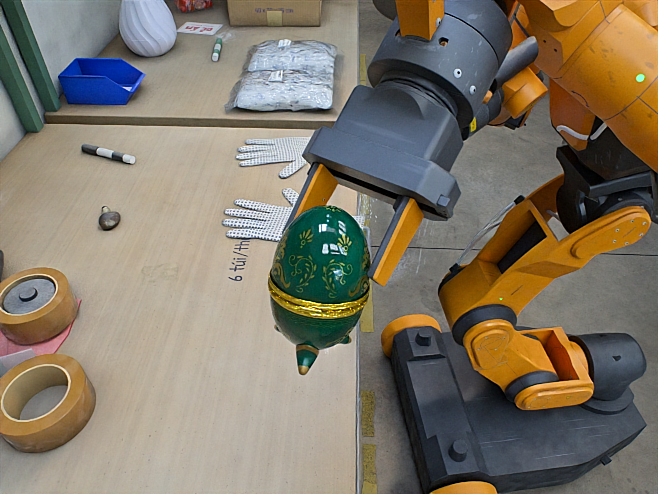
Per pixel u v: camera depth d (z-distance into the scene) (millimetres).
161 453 621
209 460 615
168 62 1457
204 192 1007
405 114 350
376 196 390
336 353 729
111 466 609
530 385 1279
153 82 1363
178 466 610
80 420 634
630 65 338
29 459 615
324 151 363
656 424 1552
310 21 1649
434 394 1414
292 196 989
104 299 803
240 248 888
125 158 1069
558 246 931
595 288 1964
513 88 763
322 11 1770
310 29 1645
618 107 352
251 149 1110
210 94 1312
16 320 698
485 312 1060
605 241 916
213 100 1288
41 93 1212
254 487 592
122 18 1407
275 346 738
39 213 958
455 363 1514
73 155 1103
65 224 935
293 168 1055
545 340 1430
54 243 897
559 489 1411
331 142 363
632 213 882
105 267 854
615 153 767
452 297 1124
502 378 1288
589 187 858
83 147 1099
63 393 681
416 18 329
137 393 681
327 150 362
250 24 1658
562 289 1960
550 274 1012
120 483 595
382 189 376
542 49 364
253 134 1168
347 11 1770
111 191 1009
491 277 1072
